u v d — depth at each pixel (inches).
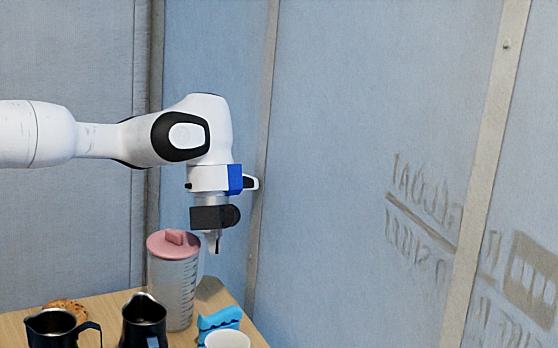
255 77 68.10
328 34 58.21
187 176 67.40
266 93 66.66
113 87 86.51
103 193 90.86
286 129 64.90
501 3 43.82
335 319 62.45
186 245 67.16
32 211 88.24
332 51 58.07
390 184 54.32
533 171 43.46
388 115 53.55
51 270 91.96
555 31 41.01
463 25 46.50
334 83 58.39
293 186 65.16
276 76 65.13
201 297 73.43
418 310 53.47
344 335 61.65
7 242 88.45
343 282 60.82
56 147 59.26
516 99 43.81
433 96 49.49
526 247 44.61
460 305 49.70
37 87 83.20
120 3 83.31
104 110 87.10
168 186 87.72
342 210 59.68
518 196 44.61
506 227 45.69
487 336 48.17
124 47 85.29
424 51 49.67
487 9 44.75
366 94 55.32
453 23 47.18
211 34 74.17
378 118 54.52
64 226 90.49
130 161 67.68
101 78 85.59
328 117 59.62
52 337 60.75
